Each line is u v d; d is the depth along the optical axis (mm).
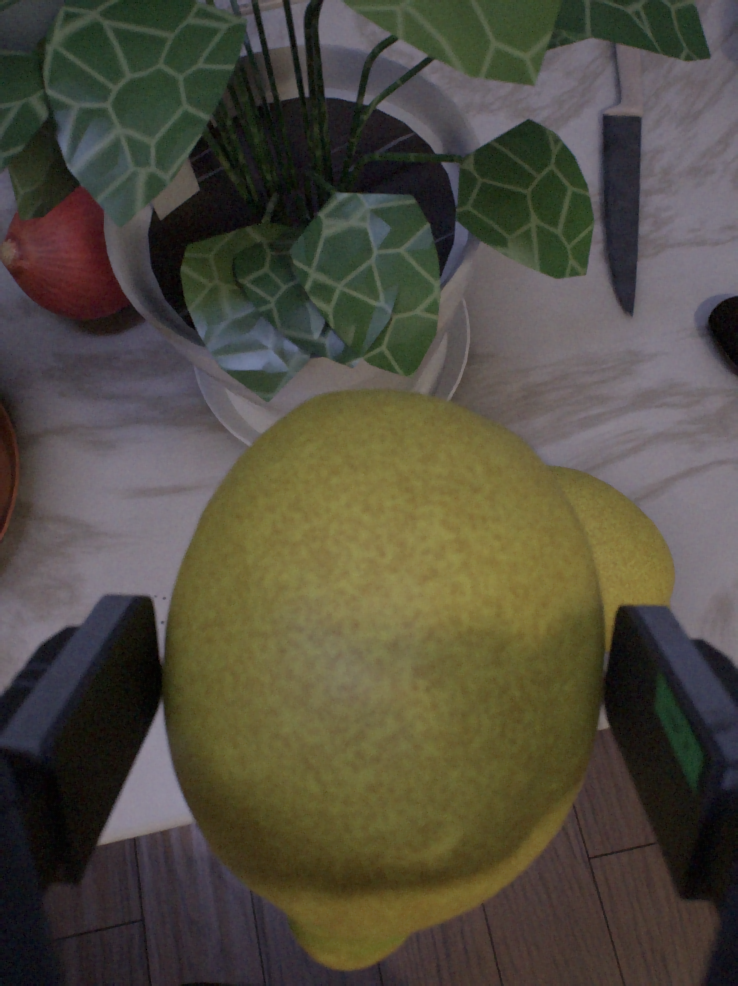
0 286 445
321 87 249
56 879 91
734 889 60
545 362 403
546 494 116
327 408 120
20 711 88
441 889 99
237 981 811
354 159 314
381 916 101
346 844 96
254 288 218
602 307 411
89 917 841
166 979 816
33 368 426
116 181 171
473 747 95
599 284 415
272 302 218
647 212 427
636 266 412
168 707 112
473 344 410
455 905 104
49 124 216
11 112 169
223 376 292
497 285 420
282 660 97
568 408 394
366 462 107
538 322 411
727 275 411
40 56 176
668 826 94
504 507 107
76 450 409
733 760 81
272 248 226
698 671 97
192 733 105
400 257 215
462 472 107
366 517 102
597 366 400
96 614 108
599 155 441
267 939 821
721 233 419
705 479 377
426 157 226
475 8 143
